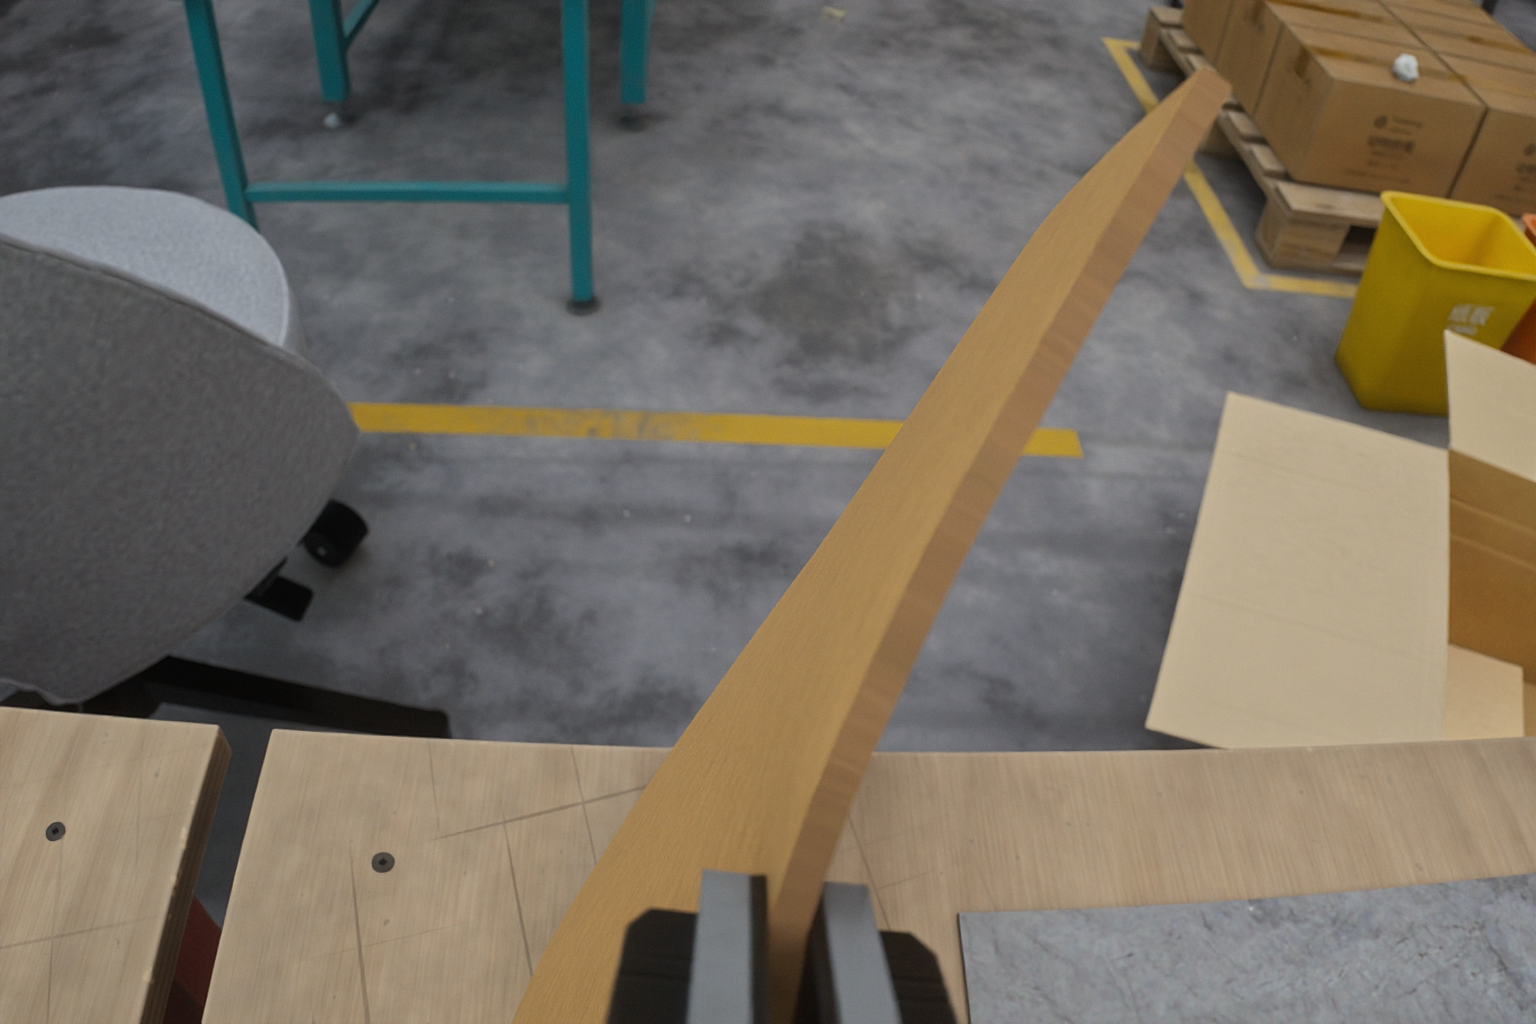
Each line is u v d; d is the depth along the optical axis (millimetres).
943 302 1970
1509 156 2076
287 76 2428
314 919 342
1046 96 2597
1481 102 2007
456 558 1490
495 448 1637
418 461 1607
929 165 2304
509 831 371
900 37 2761
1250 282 2115
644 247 2015
